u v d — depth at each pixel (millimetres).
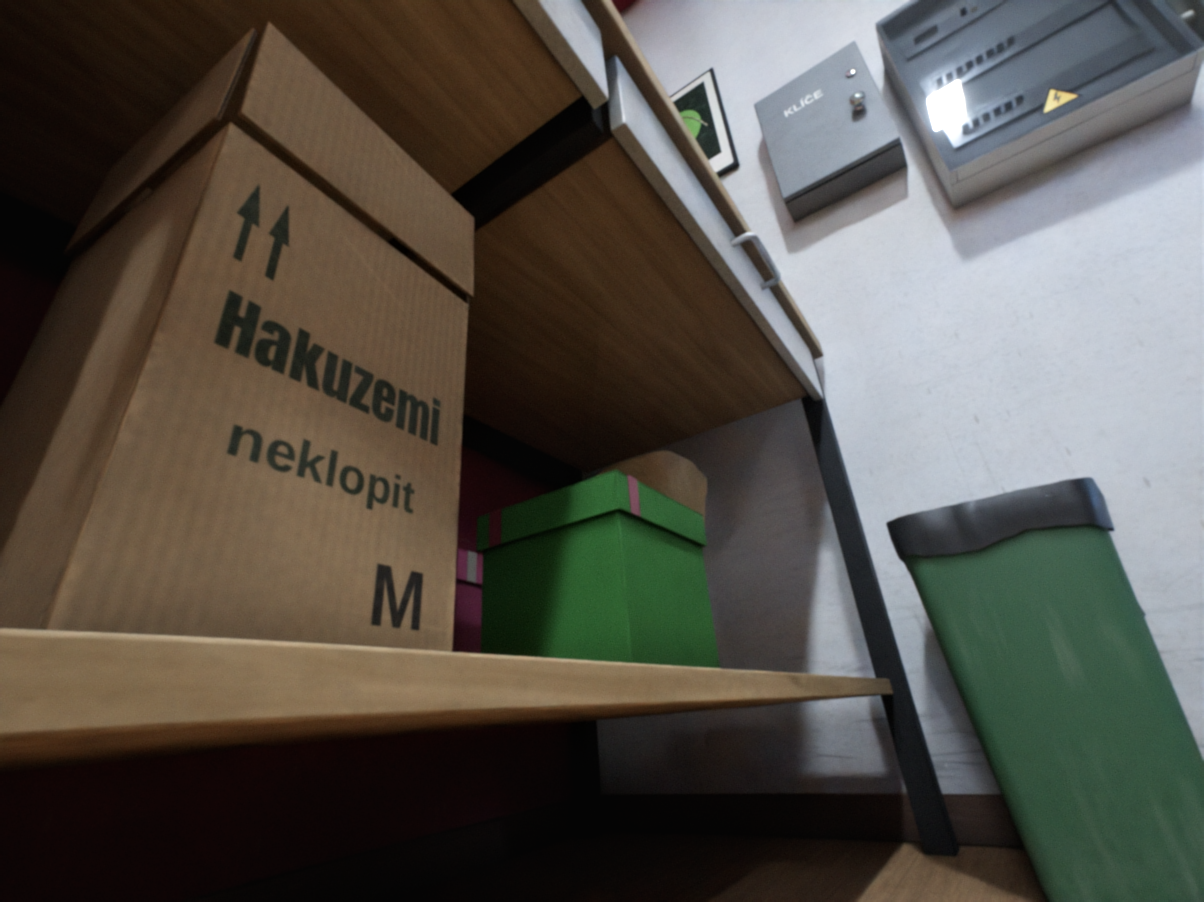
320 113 392
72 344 330
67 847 571
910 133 1291
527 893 763
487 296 791
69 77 505
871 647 919
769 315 895
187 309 278
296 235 349
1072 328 980
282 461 297
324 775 780
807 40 1577
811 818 950
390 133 567
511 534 531
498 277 759
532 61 516
